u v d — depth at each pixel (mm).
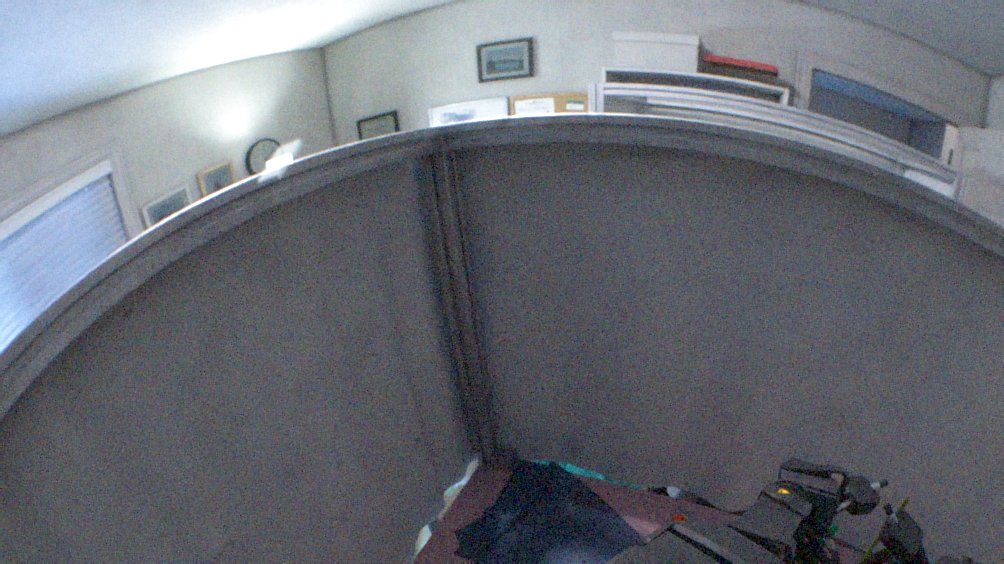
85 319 154
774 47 975
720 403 695
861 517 748
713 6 865
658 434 781
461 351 708
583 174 461
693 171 417
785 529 322
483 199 517
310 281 400
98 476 241
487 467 933
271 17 525
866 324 486
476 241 576
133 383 249
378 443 632
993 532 623
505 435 899
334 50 1213
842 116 2769
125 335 225
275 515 472
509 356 743
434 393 727
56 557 211
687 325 603
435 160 446
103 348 204
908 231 361
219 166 1214
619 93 835
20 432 146
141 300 225
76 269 798
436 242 548
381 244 482
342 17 822
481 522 839
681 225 482
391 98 1569
